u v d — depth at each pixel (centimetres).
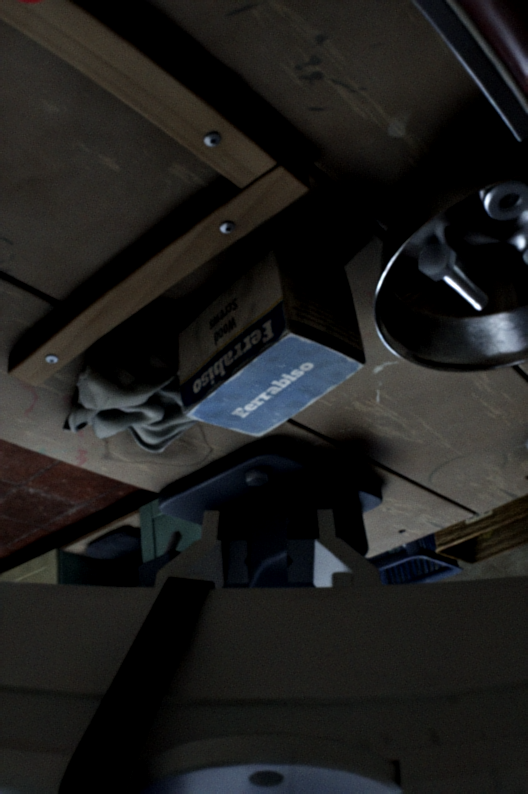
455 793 11.7
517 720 13.4
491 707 13.9
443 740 13.2
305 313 31.4
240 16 23.5
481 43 11.3
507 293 37.8
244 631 16.2
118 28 22.1
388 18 24.0
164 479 54.9
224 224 30.6
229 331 33.4
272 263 32.3
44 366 38.0
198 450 51.5
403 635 15.9
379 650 15.5
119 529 262.8
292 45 24.8
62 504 266.4
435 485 63.3
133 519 258.6
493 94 12.4
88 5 21.2
